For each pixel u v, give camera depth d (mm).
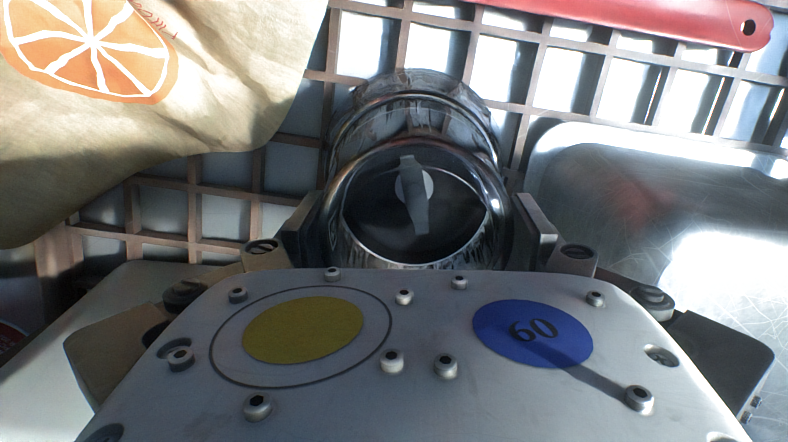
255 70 231
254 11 208
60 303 278
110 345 95
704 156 263
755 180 243
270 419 55
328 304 81
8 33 172
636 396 59
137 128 241
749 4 232
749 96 265
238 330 75
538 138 272
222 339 73
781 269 178
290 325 75
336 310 79
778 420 205
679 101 266
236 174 276
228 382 63
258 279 94
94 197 251
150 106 218
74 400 175
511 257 159
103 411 61
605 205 206
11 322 308
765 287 181
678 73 260
